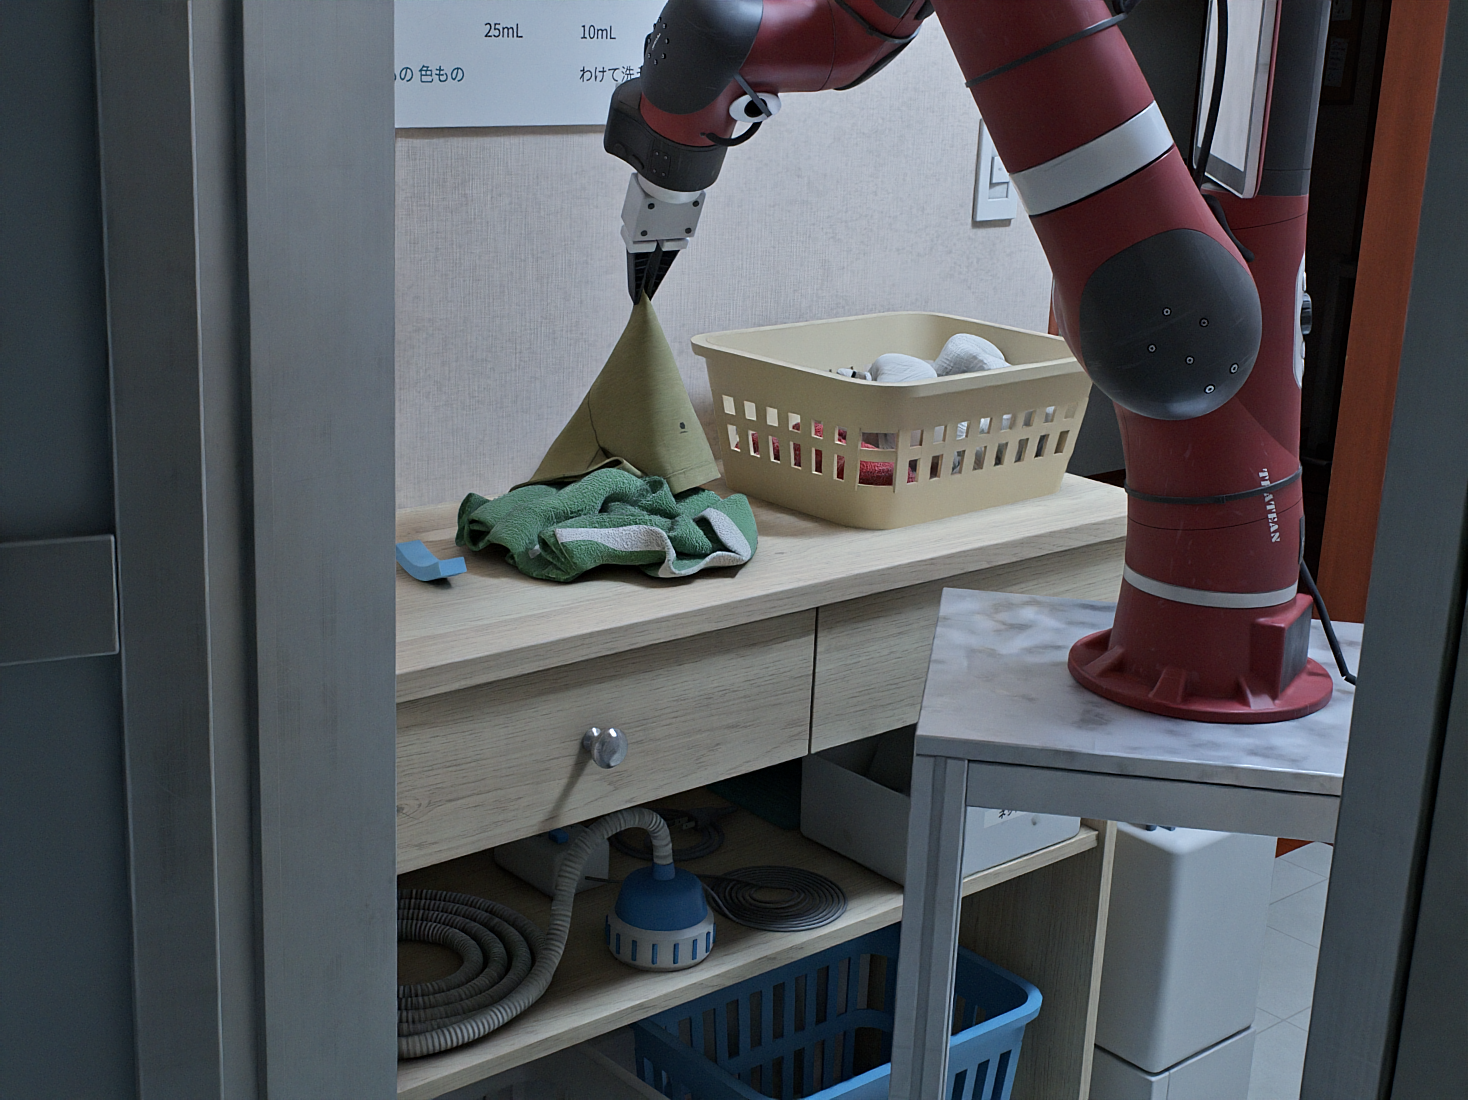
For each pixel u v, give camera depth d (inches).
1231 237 57.73
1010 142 51.49
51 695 44.14
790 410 76.92
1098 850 87.20
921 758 58.35
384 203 46.59
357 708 49.45
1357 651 67.41
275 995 49.29
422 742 60.37
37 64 40.59
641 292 72.81
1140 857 88.65
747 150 83.28
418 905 75.92
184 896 46.31
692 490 74.01
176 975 46.74
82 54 40.92
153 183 41.77
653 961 72.71
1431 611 21.92
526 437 79.29
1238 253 53.15
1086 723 59.68
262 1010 49.32
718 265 83.72
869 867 82.02
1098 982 89.07
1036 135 50.82
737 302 84.90
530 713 62.87
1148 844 88.19
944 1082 75.95
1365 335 124.55
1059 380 80.04
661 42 64.24
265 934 48.67
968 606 70.28
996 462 79.79
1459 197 20.96
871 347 87.43
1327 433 243.64
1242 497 59.97
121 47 40.78
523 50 74.57
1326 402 241.86
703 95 64.46
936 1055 60.83
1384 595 22.33
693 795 88.73
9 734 43.94
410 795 60.54
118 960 46.49
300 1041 50.71
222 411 45.12
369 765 50.09
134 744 44.80
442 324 75.46
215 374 44.80
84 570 43.26
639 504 71.95
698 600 66.69
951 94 90.38
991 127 51.95
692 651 66.84
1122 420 62.31
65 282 41.96
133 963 46.29
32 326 41.89
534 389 78.99
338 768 49.50
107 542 43.33
